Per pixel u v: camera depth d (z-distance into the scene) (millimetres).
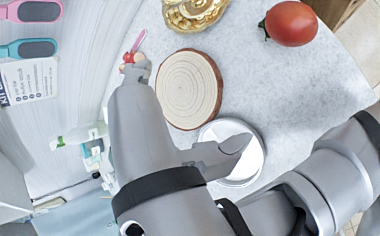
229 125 247
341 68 137
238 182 251
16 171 385
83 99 477
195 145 117
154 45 321
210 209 61
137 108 89
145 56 346
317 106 167
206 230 50
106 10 280
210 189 304
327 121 161
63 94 403
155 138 82
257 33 196
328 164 65
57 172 773
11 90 217
